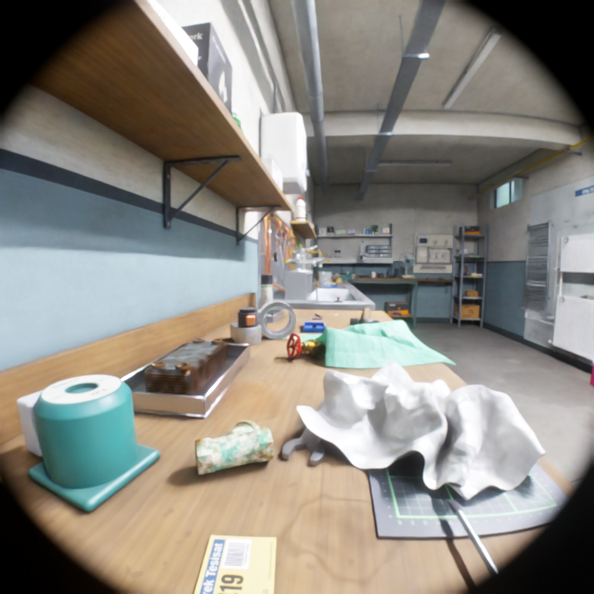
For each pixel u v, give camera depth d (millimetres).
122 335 512
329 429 337
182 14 668
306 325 999
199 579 163
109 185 492
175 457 298
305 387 490
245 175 778
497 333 4807
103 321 490
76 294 430
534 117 2760
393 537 199
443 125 2914
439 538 194
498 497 226
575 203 2958
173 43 291
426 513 218
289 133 1476
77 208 425
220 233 1023
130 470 256
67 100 368
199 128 500
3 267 311
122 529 200
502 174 4586
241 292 1272
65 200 401
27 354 345
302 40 1490
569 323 2944
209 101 412
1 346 308
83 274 444
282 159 1494
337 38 1946
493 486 236
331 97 2769
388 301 5929
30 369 331
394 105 2337
